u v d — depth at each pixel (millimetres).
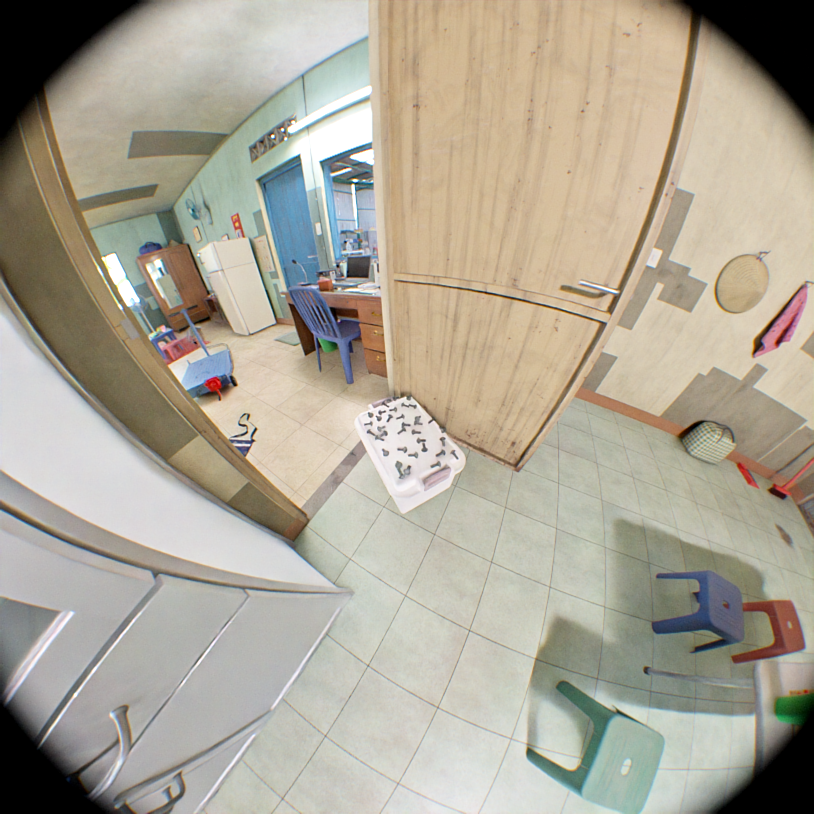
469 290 732
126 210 1687
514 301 666
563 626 597
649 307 994
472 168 459
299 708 415
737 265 500
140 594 89
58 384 124
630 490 1010
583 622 592
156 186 1559
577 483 1080
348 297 1412
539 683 466
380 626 648
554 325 635
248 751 268
